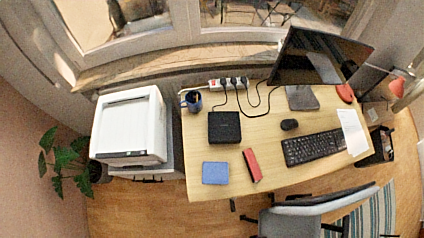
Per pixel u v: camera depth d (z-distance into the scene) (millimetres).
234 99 809
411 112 1569
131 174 784
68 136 1140
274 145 711
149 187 1295
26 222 360
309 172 653
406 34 360
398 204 969
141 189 1285
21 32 227
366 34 610
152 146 616
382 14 388
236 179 654
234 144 716
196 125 753
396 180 1140
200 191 634
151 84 900
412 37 339
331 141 693
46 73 531
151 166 792
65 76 630
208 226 1167
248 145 713
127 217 1169
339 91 814
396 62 686
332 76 627
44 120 822
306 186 1276
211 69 917
